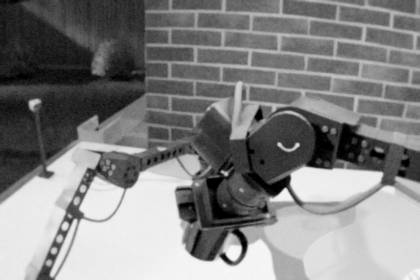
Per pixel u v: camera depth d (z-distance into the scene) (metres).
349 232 1.067
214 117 0.385
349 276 0.868
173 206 1.211
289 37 1.452
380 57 1.386
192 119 1.682
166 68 1.622
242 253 0.487
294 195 0.397
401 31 1.325
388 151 0.301
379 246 0.985
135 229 1.070
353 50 1.406
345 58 1.429
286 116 0.322
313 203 1.245
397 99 1.428
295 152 0.328
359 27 1.367
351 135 0.318
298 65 1.486
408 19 1.297
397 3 1.285
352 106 1.492
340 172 1.482
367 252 0.962
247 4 1.441
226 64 1.558
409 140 0.307
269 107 1.581
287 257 0.962
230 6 1.460
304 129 0.316
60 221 0.563
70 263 0.883
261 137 0.343
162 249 0.986
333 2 1.358
